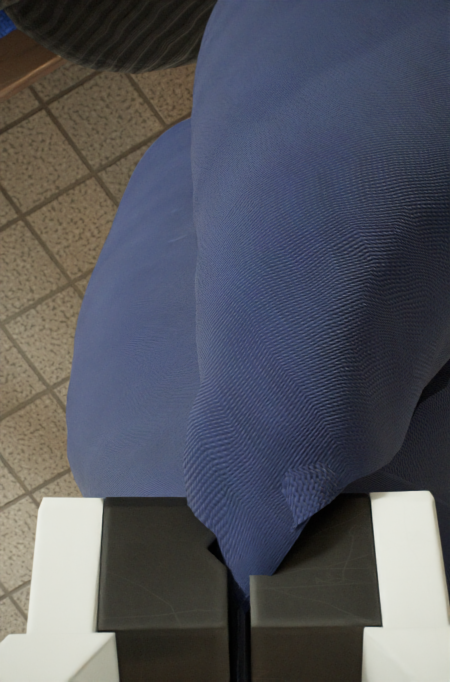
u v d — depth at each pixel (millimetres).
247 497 152
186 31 517
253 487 152
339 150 184
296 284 168
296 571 149
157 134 1125
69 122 1128
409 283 174
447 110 192
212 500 152
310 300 166
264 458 154
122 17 512
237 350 163
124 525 153
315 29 216
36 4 511
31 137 1132
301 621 145
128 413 226
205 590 147
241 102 204
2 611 1197
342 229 174
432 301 177
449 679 139
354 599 146
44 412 1167
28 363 1162
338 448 155
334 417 157
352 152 183
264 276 169
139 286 277
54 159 1134
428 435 209
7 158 1136
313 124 189
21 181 1138
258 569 149
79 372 269
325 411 157
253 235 175
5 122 1132
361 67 200
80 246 1143
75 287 1149
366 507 154
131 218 328
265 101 200
